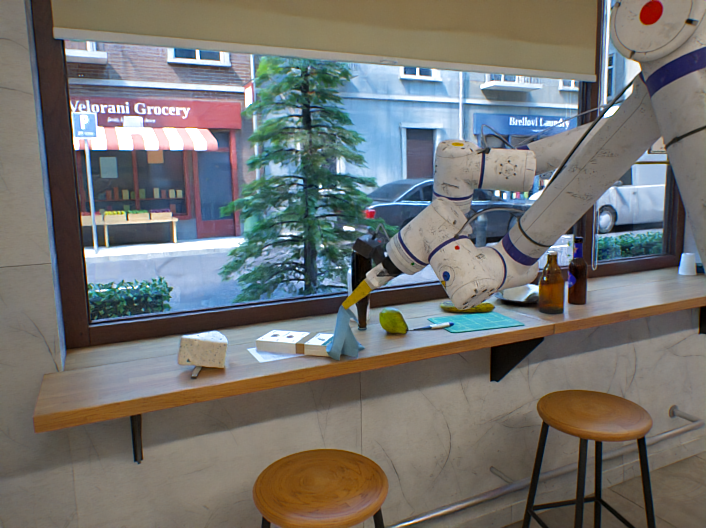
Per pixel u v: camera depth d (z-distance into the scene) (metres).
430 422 1.779
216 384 1.175
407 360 1.384
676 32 0.678
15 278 1.221
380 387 1.678
